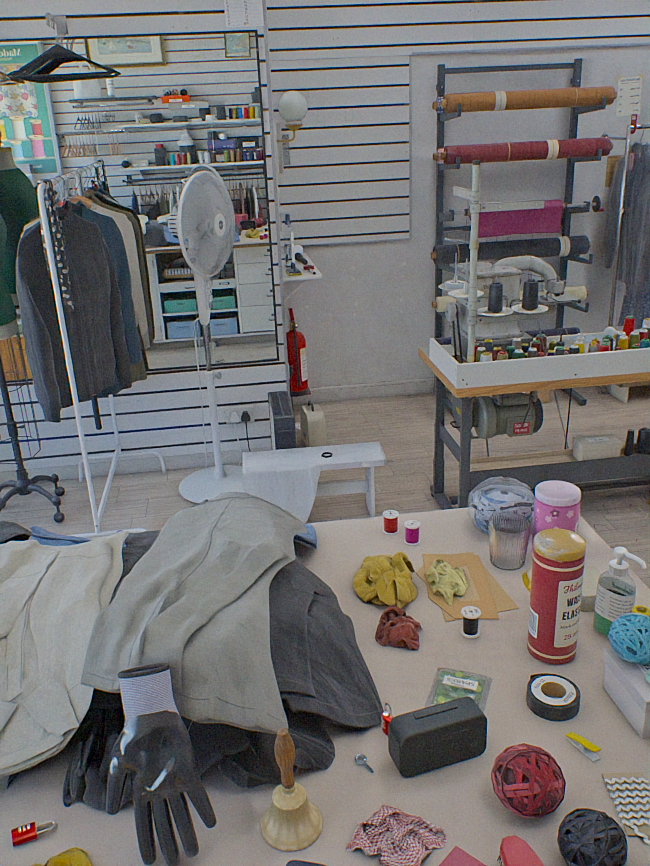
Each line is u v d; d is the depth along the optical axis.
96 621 1.117
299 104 3.820
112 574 1.266
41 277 2.935
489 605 1.457
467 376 2.931
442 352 3.088
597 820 0.934
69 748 1.174
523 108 4.126
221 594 1.171
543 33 4.333
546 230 4.415
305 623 1.225
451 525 1.750
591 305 4.978
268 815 1.021
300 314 4.755
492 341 3.128
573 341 3.447
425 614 1.445
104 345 3.292
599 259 4.873
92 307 3.185
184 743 0.983
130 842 1.015
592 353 2.968
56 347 3.046
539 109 4.496
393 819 1.015
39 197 2.729
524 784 0.992
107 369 3.327
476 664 1.309
